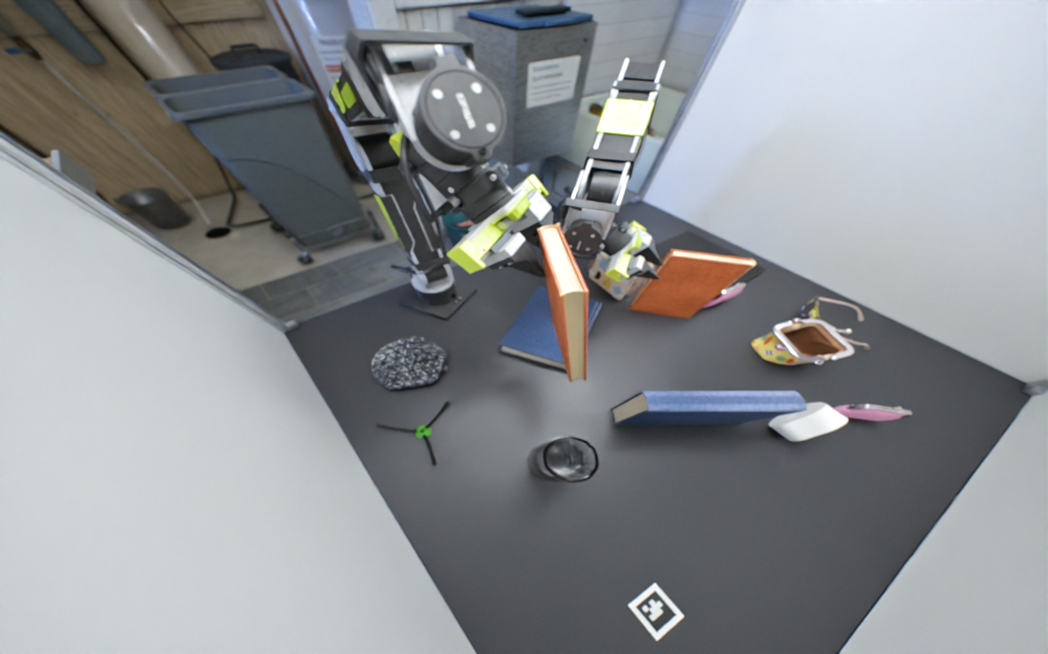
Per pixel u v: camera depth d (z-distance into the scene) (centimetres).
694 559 46.7
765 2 58.9
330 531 32.9
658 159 90.9
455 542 47.8
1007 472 50.8
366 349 68.7
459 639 39.5
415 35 20.3
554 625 42.3
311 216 160.4
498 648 40.9
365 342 69.8
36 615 12.6
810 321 63.7
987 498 48.7
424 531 48.6
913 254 65.4
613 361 67.3
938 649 35.6
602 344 69.9
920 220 61.7
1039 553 38.5
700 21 148.4
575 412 60.3
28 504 14.7
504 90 116.7
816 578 45.4
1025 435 55.4
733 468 54.4
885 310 74.9
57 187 34.7
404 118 22.1
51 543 14.4
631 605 43.5
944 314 67.6
